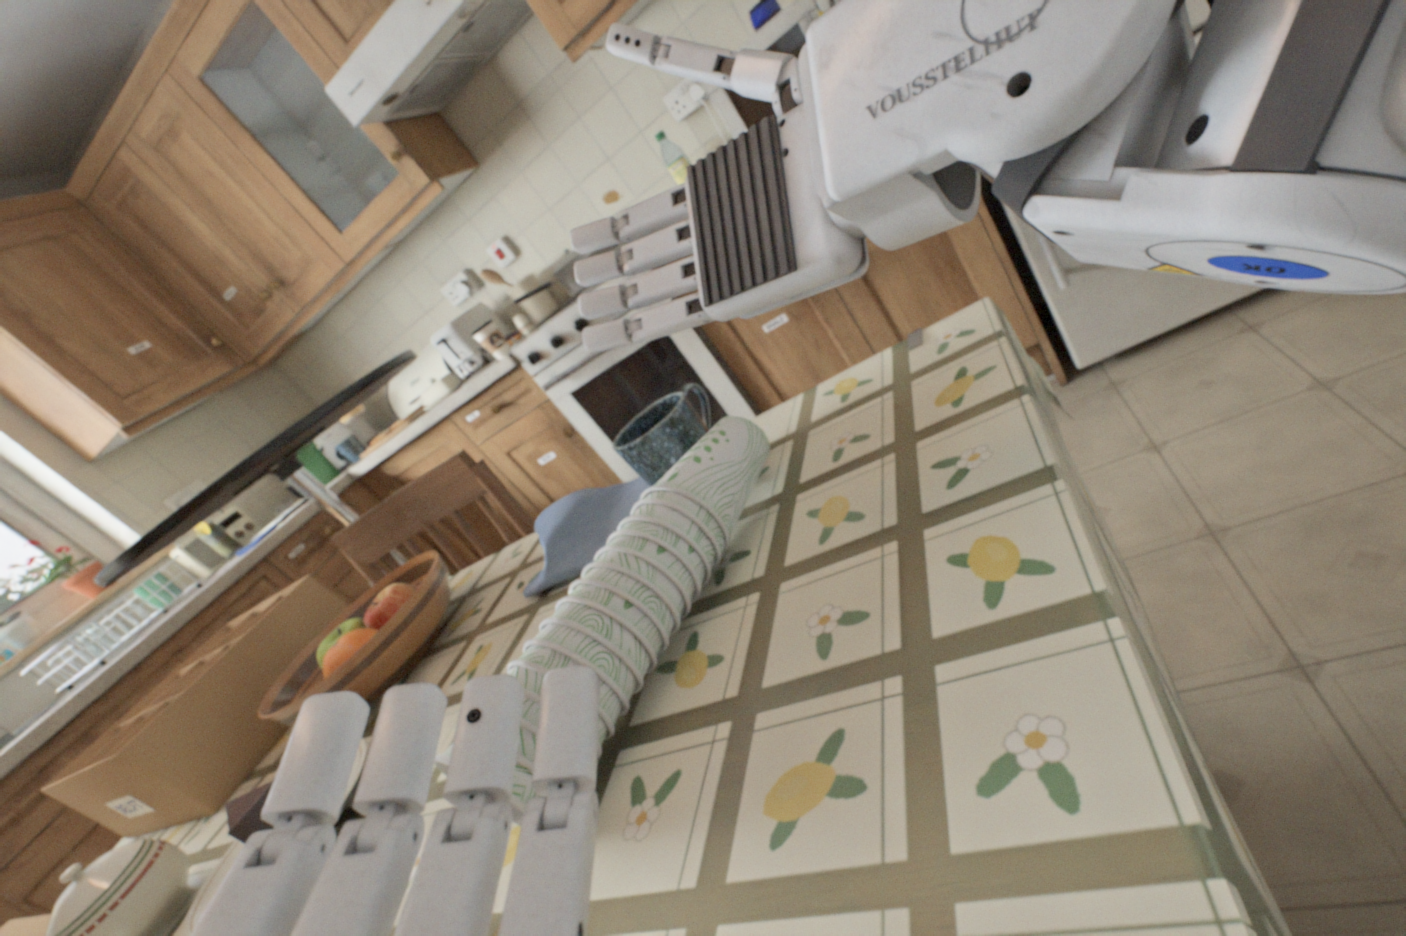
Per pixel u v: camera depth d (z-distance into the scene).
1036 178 0.197
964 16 0.193
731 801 0.319
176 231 2.299
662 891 0.300
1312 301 1.446
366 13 1.801
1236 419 1.313
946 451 0.442
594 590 0.422
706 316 0.338
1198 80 0.183
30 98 2.158
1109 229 0.193
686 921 0.281
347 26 1.825
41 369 2.052
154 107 2.054
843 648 0.352
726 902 0.277
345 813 0.563
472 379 2.122
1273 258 0.182
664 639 0.433
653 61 0.343
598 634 0.397
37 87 2.137
